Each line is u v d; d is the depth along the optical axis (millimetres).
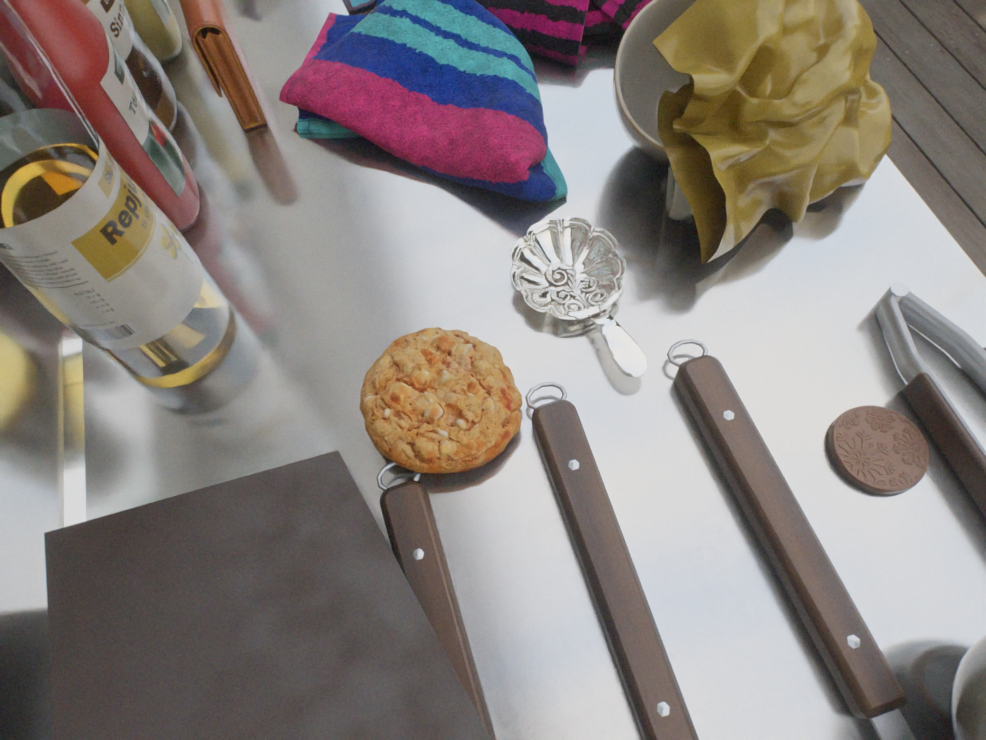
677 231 444
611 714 317
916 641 325
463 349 382
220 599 291
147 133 407
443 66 484
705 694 319
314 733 250
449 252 446
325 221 464
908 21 1804
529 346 410
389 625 289
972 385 383
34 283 322
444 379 367
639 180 466
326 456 368
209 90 532
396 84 480
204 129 512
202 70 543
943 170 1567
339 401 400
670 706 301
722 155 370
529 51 532
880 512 353
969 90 1678
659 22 426
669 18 426
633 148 480
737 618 333
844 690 307
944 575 337
